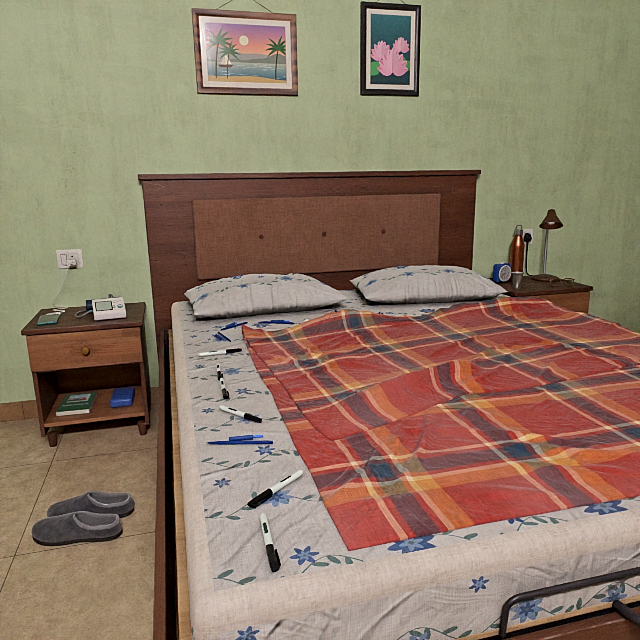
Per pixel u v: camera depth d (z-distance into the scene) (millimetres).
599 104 3076
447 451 1110
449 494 961
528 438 1156
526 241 3142
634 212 3298
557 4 2883
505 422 1241
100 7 2360
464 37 2795
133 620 1432
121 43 2410
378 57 2697
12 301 2528
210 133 2585
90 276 2590
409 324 2053
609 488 972
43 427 2316
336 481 1007
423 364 1617
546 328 1976
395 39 2698
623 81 3083
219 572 788
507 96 2926
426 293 2358
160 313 2655
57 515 1826
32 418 2660
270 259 2717
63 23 2339
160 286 2627
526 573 849
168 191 2541
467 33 2794
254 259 2697
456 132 2897
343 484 993
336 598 770
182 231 2596
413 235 2885
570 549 864
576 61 2983
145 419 2421
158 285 2623
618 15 2986
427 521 887
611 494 955
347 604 775
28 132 2394
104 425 2570
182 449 1178
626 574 882
